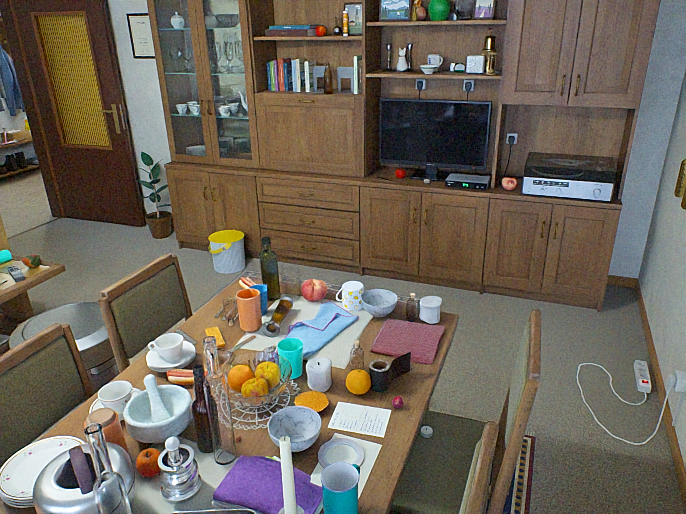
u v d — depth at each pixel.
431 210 3.514
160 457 1.187
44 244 4.606
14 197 5.858
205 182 4.081
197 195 4.157
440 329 1.795
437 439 1.743
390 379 1.548
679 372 2.280
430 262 3.667
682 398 2.293
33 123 4.866
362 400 1.490
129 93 4.579
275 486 1.166
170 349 1.601
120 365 1.779
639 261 3.616
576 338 3.129
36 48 4.527
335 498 1.087
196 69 3.825
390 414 1.436
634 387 2.714
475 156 3.503
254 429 1.393
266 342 1.764
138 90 4.534
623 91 2.940
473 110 3.396
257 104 3.759
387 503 1.175
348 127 3.586
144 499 1.197
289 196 3.864
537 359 1.331
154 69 4.398
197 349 1.736
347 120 3.568
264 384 1.429
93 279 3.965
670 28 3.064
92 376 2.051
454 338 3.154
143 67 4.429
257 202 3.986
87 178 4.904
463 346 3.076
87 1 4.196
